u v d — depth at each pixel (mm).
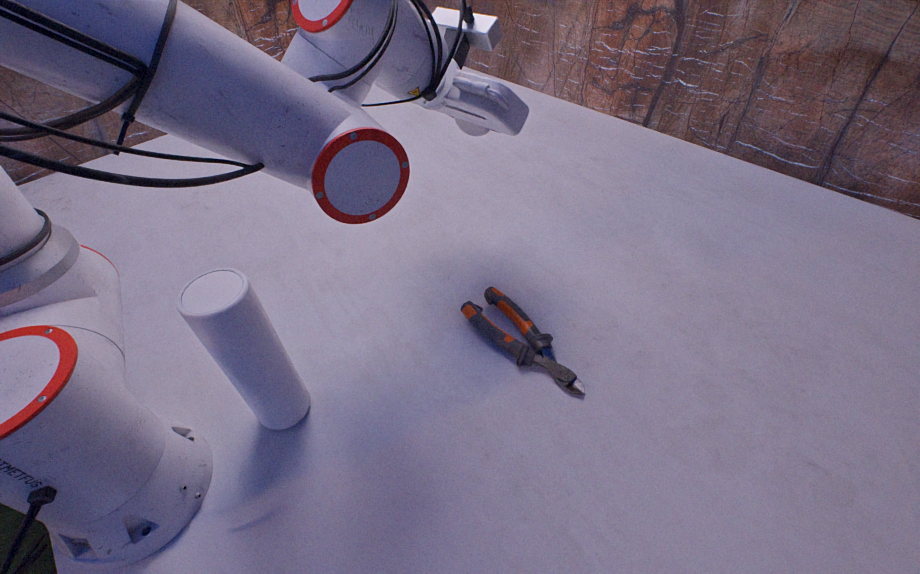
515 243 738
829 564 400
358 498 464
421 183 884
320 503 462
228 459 502
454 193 852
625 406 520
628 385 539
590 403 525
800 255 680
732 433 490
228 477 487
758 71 784
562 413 518
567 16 999
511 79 1213
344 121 324
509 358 577
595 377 549
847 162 754
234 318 390
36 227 398
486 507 450
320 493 469
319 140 312
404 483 472
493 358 578
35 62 220
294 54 387
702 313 611
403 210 822
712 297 630
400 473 479
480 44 500
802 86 748
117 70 233
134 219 852
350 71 355
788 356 555
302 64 384
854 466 458
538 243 735
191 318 376
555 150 945
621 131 987
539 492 457
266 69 283
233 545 439
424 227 783
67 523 384
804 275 650
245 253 760
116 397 385
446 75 505
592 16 957
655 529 427
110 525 402
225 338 397
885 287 625
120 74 235
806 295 623
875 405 503
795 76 748
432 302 654
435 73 448
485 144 981
